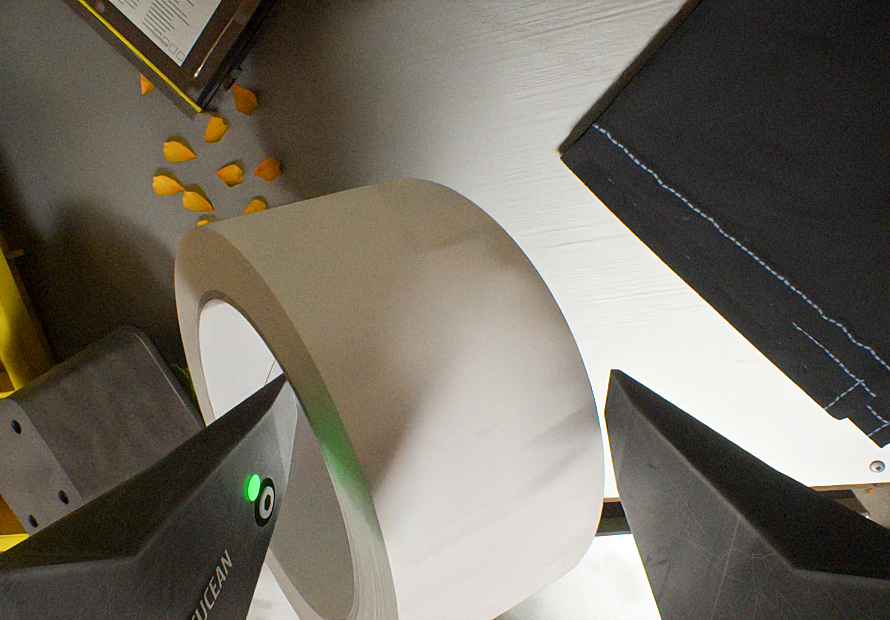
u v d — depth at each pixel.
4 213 0.311
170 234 0.297
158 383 0.264
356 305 0.111
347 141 0.265
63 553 0.078
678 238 0.249
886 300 0.240
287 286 0.110
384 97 0.255
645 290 0.262
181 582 0.087
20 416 0.234
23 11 0.272
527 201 0.259
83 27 0.269
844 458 0.272
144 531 0.081
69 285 0.319
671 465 0.095
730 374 0.268
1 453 0.250
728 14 0.217
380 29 0.246
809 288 0.244
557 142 0.248
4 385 0.313
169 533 0.084
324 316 0.108
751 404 0.271
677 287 0.259
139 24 0.246
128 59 0.251
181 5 0.240
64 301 0.323
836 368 0.254
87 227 0.305
